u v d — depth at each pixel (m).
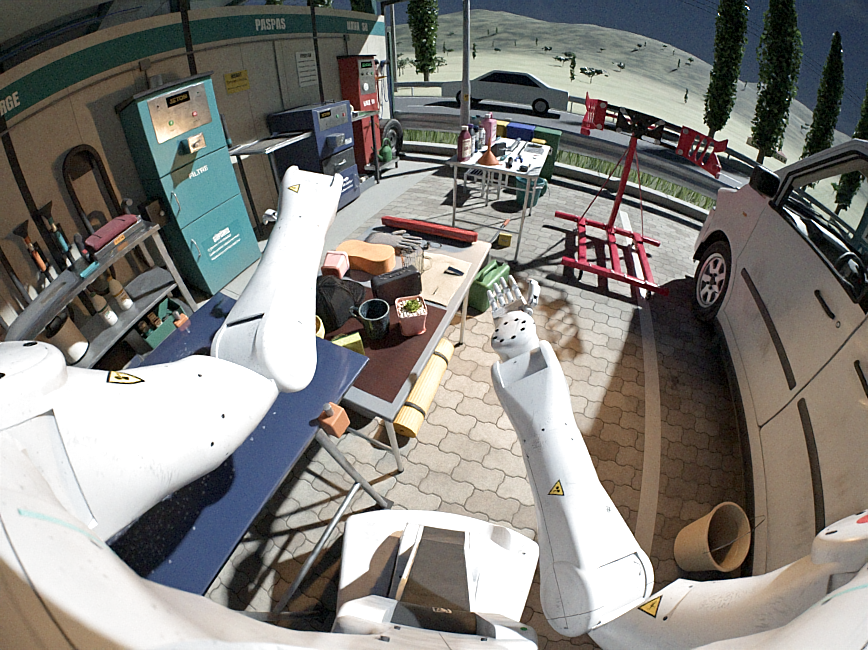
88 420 0.087
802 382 0.554
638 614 0.118
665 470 1.035
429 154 4.341
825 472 0.302
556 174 3.755
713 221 1.546
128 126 1.153
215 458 0.178
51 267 1.026
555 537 0.239
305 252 0.368
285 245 0.356
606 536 0.213
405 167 3.873
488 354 1.604
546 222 2.676
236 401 0.207
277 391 0.270
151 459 0.121
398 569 0.574
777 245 0.824
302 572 0.631
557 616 0.183
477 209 2.856
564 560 0.213
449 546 0.588
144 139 1.162
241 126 2.114
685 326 1.673
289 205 0.404
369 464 1.195
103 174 1.160
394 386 0.763
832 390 0.384
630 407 1.304
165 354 0.585
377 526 0.711
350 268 1.127
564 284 2.011
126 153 1.310
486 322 1.772
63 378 0.083
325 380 0.549
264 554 0.883
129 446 0.109
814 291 0.535
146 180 1.444
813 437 0.415
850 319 0.343
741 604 0.057
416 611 0.283
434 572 0.442
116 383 0.122
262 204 2.677
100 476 0.086
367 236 1.241
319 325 0.824
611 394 1.371
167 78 1.318
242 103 2.012
